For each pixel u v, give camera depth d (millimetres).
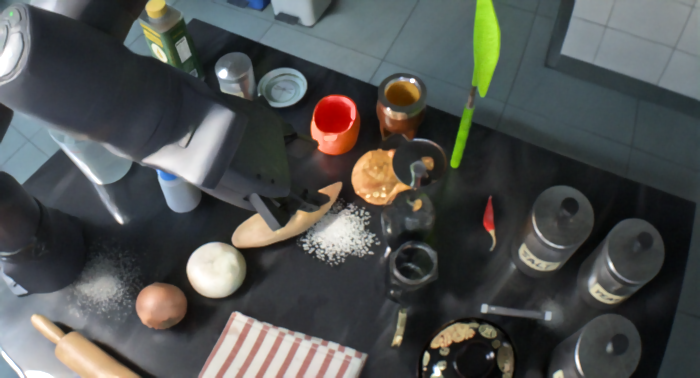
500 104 1720
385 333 591
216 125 374
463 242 655
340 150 837
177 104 400
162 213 854
